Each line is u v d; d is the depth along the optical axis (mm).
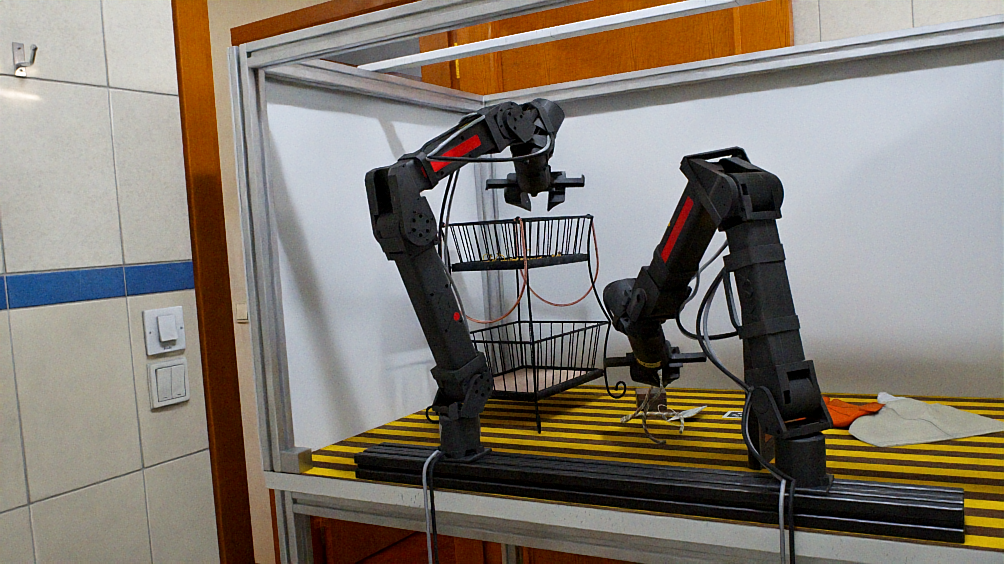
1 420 1232
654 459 1330
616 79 1860
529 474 1175
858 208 1674
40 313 1288
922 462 1215
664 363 1370
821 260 1717
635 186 1901
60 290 1317
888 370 1671
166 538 1472
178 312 1497
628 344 1942
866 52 1605
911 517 935
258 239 1378
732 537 1026
